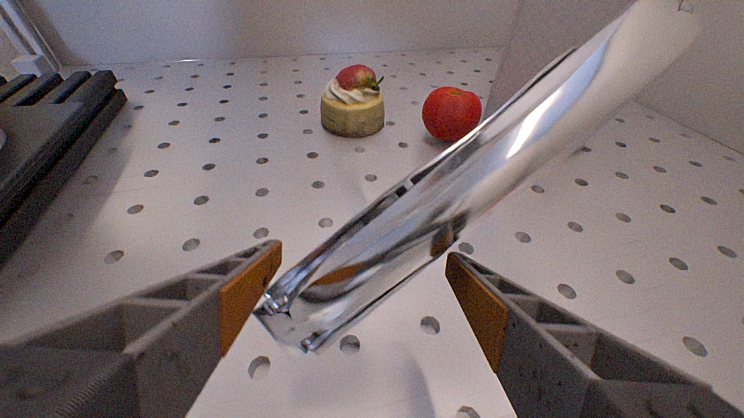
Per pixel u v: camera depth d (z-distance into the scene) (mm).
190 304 57
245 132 350
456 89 326
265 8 494
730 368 176
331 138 347
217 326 67
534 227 254
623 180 306
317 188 296
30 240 227
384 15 545
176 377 53
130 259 217
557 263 227
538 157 77
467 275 93
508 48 314
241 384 161
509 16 603
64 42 460
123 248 224
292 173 297
